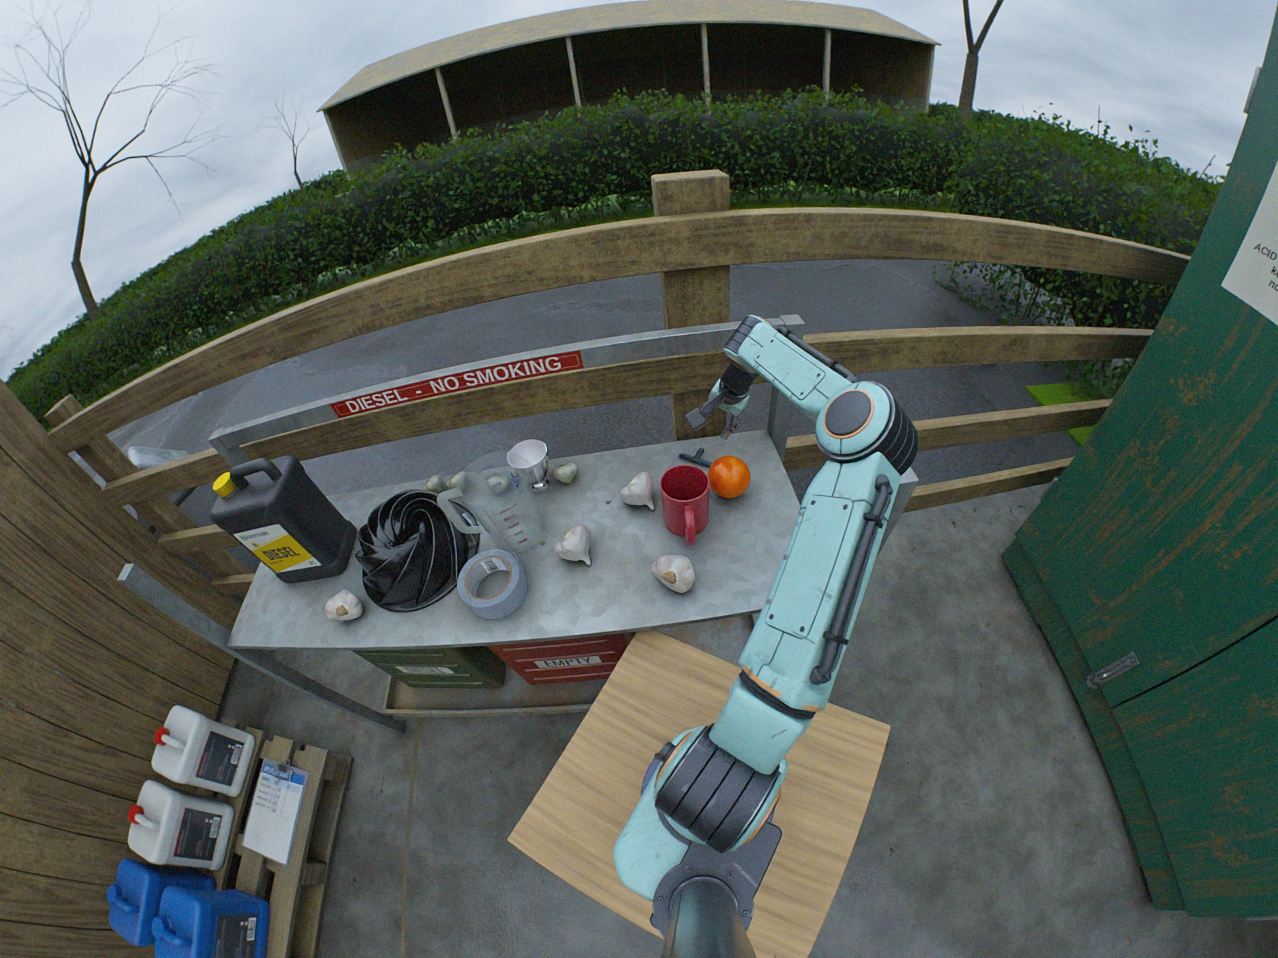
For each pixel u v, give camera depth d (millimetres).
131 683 857
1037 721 971
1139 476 732
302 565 708
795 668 253
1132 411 732
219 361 666
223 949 483
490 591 702
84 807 533
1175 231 1123
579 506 810
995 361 868
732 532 733
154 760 732
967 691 1096
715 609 641
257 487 607
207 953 438
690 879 287
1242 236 343
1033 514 1148
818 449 1046
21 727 436
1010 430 1059
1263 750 320
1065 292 1774
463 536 755
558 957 755
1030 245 643
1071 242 626
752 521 744
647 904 401
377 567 667
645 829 335
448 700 1177
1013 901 655
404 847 954
